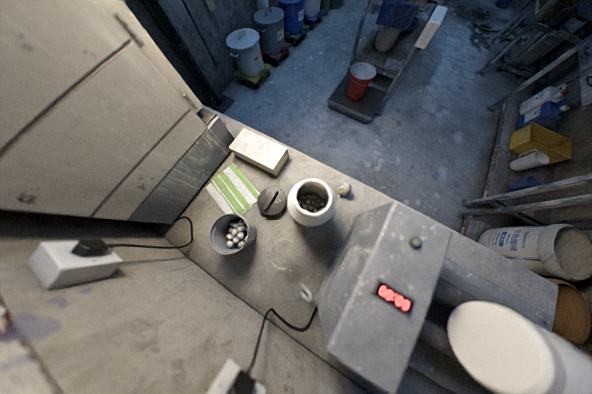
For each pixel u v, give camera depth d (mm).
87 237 339
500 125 1388
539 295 425
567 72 1404
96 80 234
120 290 278
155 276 360
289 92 1839
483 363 220
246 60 1576
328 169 582
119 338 211
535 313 358
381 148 1553
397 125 1628
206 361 253
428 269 256
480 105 1666
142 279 330
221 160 593
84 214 304
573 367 166
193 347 262
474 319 263
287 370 325
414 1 1096
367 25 2185
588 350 266
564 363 168
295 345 415
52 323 180
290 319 445
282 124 1699
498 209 1040
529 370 176
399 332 232
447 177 1429
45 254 221
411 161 1495
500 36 1810
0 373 125
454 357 276
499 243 992
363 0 2404
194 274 454
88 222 384
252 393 195
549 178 1177
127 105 283
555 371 163
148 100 308
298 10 1757
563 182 771
